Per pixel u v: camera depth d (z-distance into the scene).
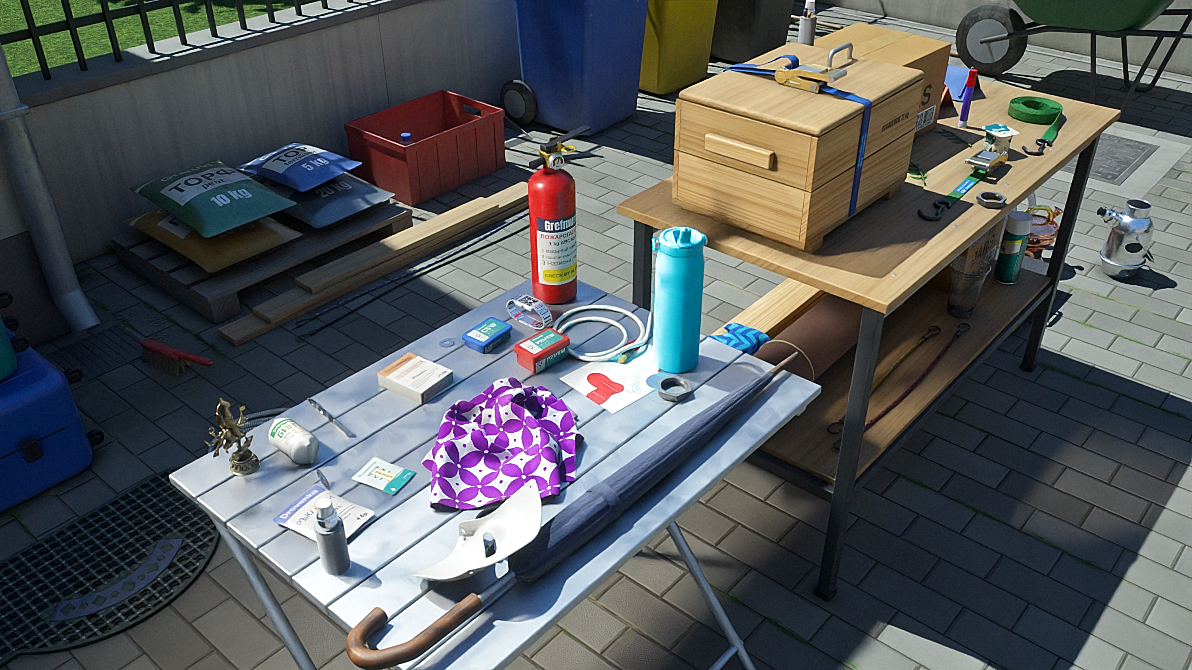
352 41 3.939
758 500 2.420
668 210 2.018
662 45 4.574
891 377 2.325
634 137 4.332
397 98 4.209
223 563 2.259
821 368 2.235
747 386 1.565
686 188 1.955
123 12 3.337
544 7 4.091
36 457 2.373
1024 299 2.610
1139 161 4.077
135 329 3.075
